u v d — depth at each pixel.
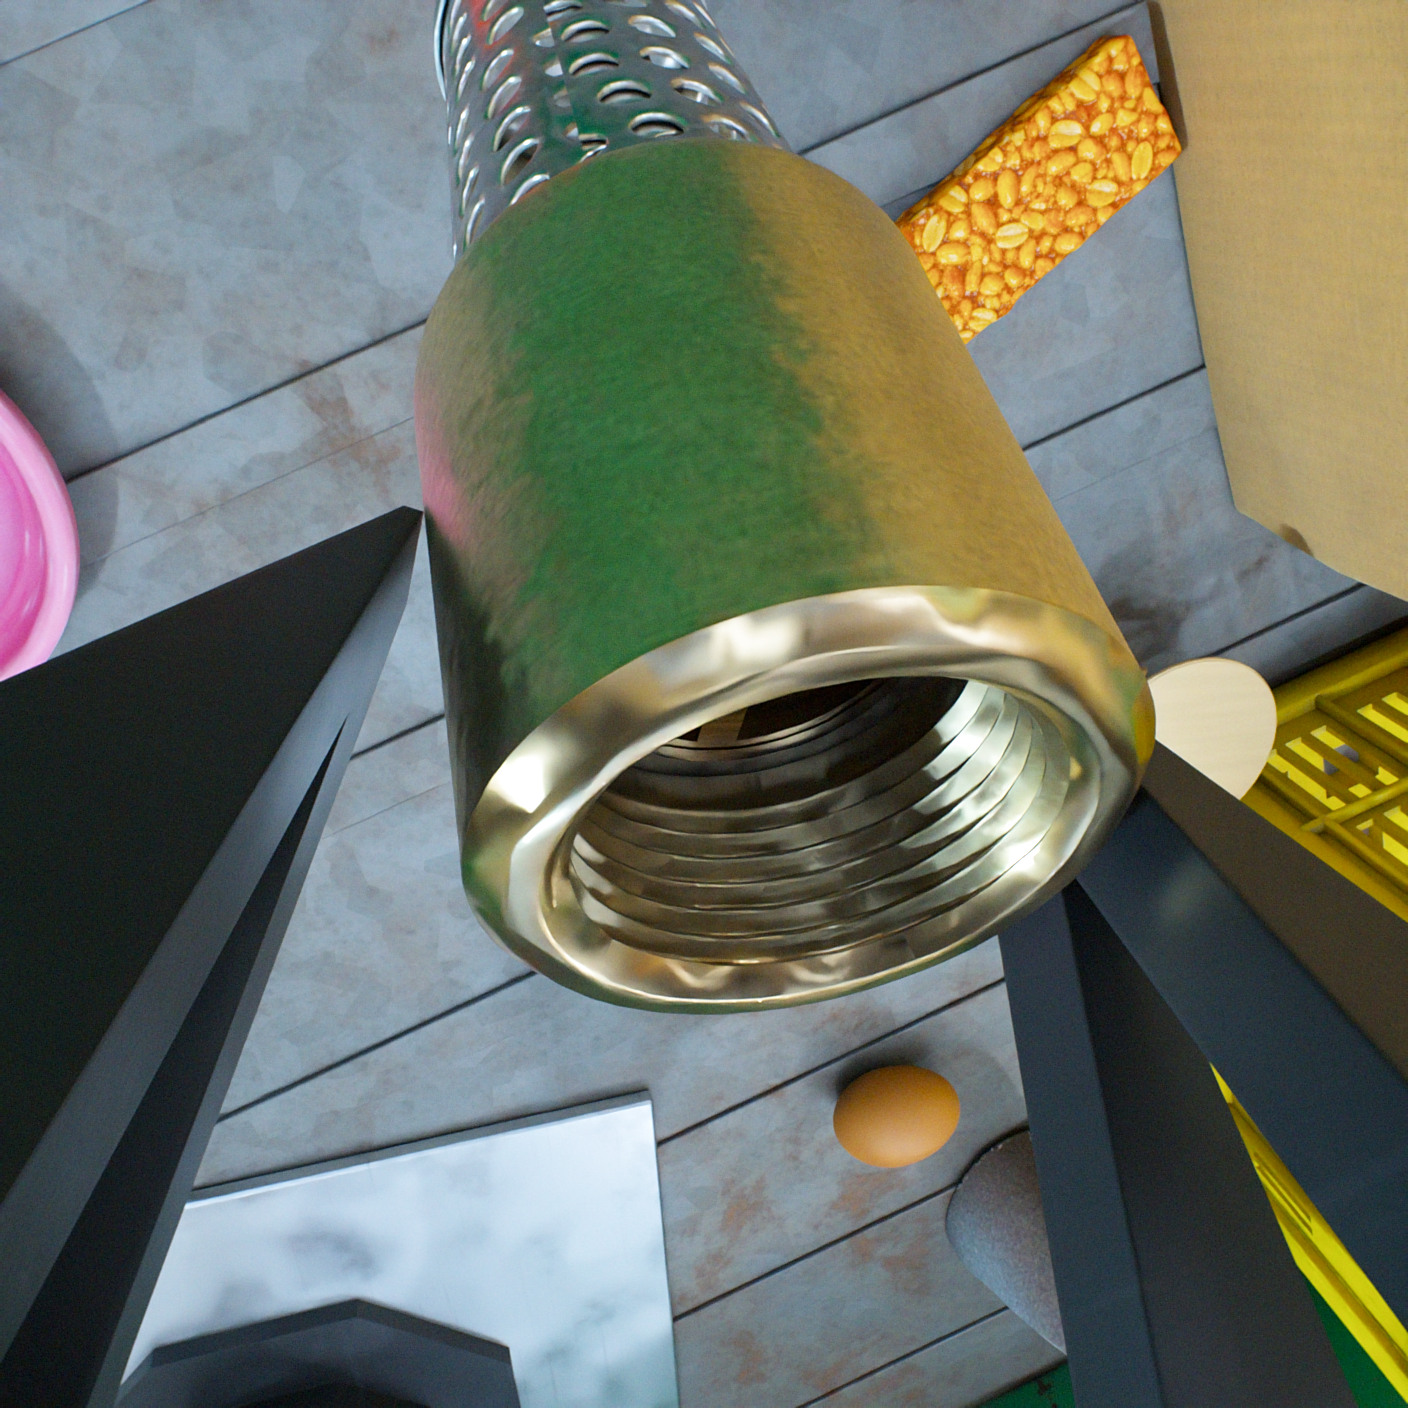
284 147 0.321
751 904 0.090
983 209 0.358
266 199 0.326
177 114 0.312
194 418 0.347
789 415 0.065
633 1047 0.504
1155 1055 0.084
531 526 0.068
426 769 0.415
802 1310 0.618
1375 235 0.313
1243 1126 0.573
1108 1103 0.081
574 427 0.070
